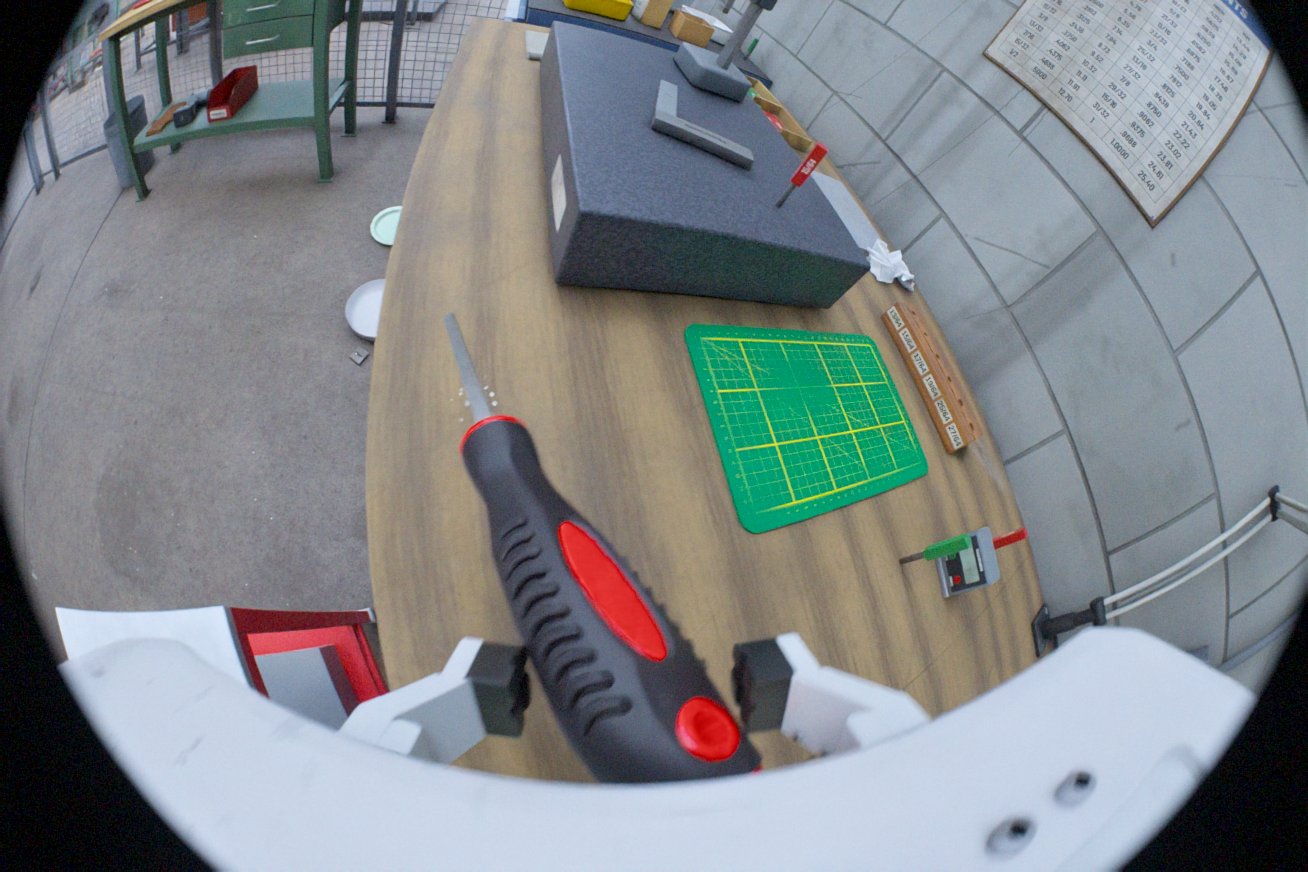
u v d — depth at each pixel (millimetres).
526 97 474
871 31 667
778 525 296
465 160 367
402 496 206
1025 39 379
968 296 573
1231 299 165
